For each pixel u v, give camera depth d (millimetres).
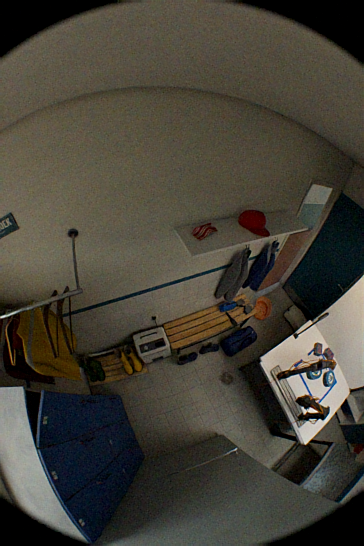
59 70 84
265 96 315
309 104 216
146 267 1162
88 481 336
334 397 1018
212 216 1027
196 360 2129
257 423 1504
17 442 246
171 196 820
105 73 169
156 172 688
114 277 1112
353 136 248
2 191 395
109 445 801
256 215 931
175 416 1641
